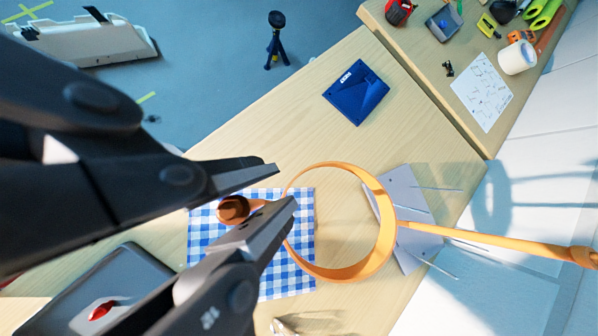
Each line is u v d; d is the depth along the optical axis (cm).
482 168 37.3
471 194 35.5
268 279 22.9
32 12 77.3
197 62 95.2
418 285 29.4
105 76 82.8
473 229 30.7
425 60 36.2
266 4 110.7
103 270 18.3
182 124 89.8
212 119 94.1
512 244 9.5
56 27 59.8
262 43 106.9
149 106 86.6
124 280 18.7
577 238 20.8
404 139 32.2
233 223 5.1
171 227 20.8
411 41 35.7
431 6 38.9
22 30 56.0
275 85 106.1
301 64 112.6
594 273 17.9
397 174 29.3
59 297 16.9
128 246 18.5
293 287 23.7
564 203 24.3
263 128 25.2
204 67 95.9
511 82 44.4
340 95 28.7
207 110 93.9
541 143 33.8
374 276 27.4
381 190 18.6
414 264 28.3
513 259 23.7
